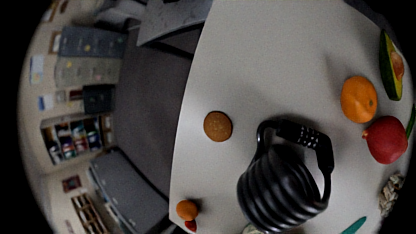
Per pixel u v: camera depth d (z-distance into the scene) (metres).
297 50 0.125
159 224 1.213
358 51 0.073
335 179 0.116
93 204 1.022
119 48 1.497
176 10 0.302
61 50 0.520
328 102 0.117
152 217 1.164
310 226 0.136
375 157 0.053
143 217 1.098
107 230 0.710
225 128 0.185
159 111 1.325
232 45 0.163
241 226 0.213
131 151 1.925
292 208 0.063
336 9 0.070
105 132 2.041
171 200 0.310
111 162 1.702
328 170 0.092
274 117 0.156
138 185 1.581
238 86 0.171
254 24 0.142
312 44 0.112
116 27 1.505
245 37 0.153
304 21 0.108
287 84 0.141
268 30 0.136
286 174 0.078
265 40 0.142
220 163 0.205
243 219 0.206
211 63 0.183
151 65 1.291
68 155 1.109
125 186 1.429
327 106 0.119
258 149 0.155
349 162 0.103
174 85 1.167
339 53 0.094
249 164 0.171
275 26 0.130
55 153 0.775
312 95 0.127
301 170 0.134
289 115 0.146
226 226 0.233
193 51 1.016
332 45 0.097
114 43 1.360
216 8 0.160
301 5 0.100
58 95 0.878
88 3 0.486
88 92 1.338
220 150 0.201
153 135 1.458
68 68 0.764
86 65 1.060
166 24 0.327
